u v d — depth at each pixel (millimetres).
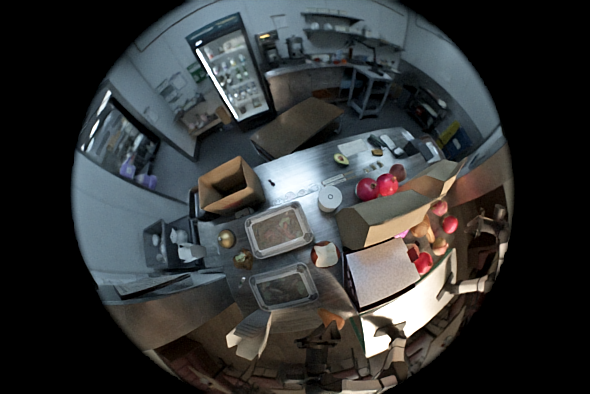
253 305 389
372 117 1935
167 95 1110
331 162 783
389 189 398
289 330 333
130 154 1906
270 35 769
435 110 1280
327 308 356
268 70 1333
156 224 675
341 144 816
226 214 705
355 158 771
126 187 599
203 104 1695
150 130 1040
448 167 219
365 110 1822
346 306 346
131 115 612
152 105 911
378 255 285
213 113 1953
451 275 254
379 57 1286
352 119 1958
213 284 353
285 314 365
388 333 243
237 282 430
